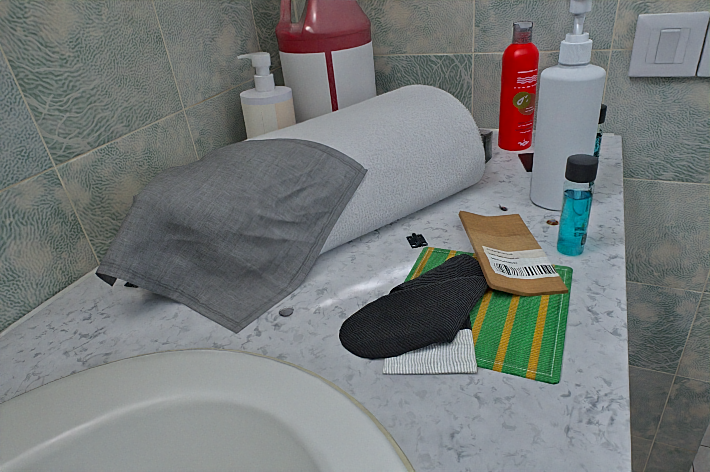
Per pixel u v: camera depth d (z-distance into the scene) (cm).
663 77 71.1
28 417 37.7
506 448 32.5
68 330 48.5
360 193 53.9
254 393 37.6
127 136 60.0
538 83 78.5
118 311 50.4
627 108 75.1
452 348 40.2
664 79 71.2
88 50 54.0
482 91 82.8
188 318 48.2
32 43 48.5
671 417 100.6
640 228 83.6
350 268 52.8
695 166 75.3
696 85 69.9
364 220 54.9
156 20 61.7
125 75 58.7
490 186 66.3
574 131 53.1
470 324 42.6
